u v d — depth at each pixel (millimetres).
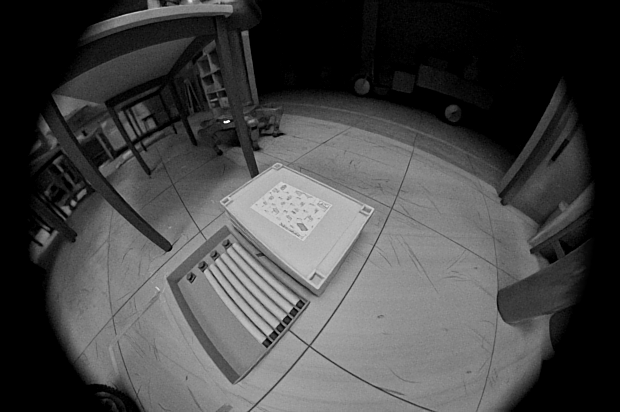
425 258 458
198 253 454
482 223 532
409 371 234
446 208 613
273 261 460
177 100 881
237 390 217
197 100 2469
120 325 248
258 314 366
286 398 215
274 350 303
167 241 486
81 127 980
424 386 194
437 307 340
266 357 289
